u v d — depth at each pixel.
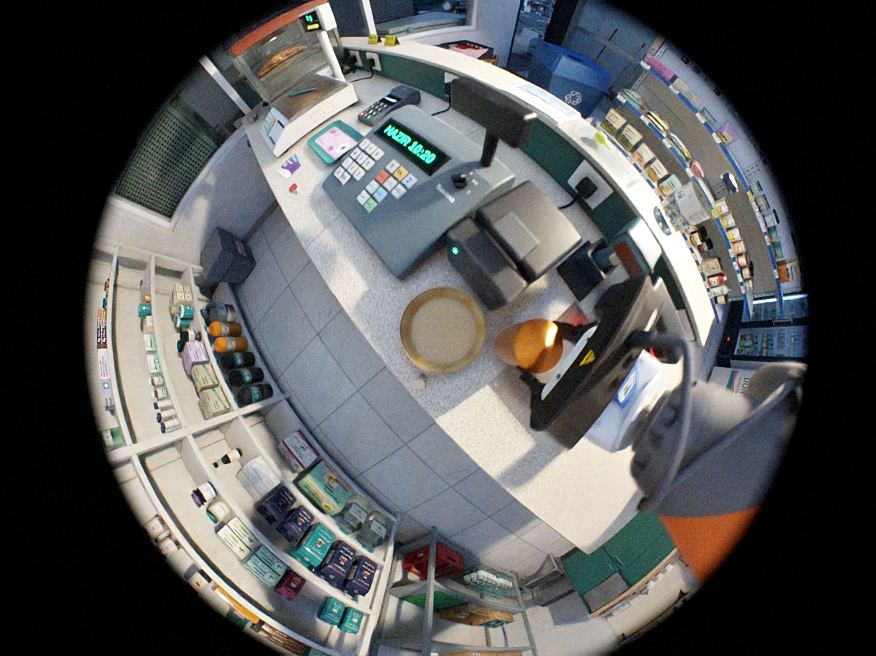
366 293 0.398
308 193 0.406
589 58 0.510
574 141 0.269
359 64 0.387
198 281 1.052
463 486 1.263
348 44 0.292
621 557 0.723
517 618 0.804
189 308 0.718
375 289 0.398
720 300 0.743
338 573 0.512
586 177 0.310
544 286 0.398
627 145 0.799
